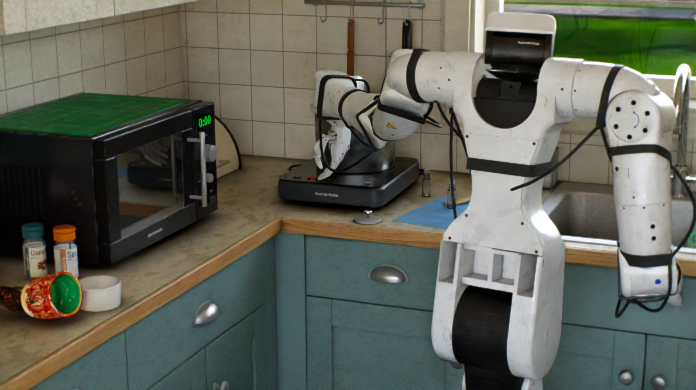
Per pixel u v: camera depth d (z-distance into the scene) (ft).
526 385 7.140
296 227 9.583
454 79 6.948
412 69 7.103
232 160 11.173
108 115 8.847
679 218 10.090
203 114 9.331
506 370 6.967
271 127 11.763
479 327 6.935
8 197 8.465
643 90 6.449
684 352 8.741
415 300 9.452
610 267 8.796
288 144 11.737
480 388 7.231
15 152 8.349
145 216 8.693
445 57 7.044
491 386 7.181
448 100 7.044
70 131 8.266
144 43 11.264
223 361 9.018
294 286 9.833
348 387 9.899
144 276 8.188
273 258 9.794
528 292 6.894
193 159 9.245
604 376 9.042
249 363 9.519
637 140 6.426
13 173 8.397
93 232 8.262
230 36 11.695
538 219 6.921
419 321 9.483
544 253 6.785
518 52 6.819
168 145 8.916
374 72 11.222
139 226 8.626
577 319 8.987
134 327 7.747
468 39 10.772
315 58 11.413
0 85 9.318
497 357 6.914
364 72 11.260
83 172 8.174
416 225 9.394
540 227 6.864
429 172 10.238
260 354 9.639
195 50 11.876
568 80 6.600
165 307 8.108
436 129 11.126
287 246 9.768
